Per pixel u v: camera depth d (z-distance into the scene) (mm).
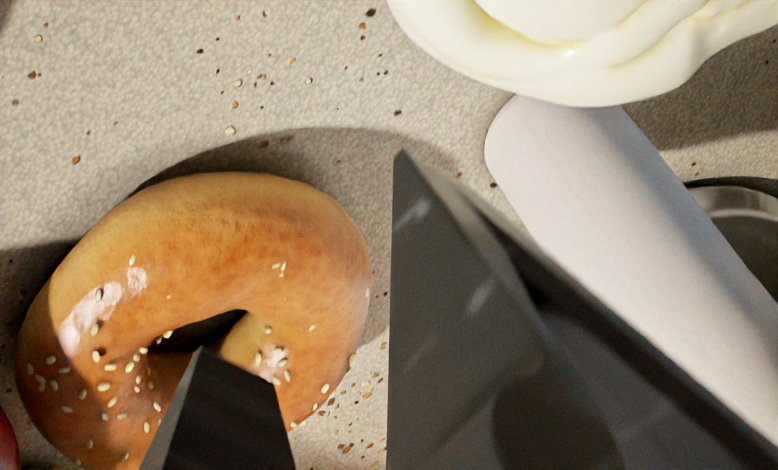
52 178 451
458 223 157
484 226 171
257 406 200
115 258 446
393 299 159
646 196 471
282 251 458
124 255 445
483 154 518
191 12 433
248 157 476
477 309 143
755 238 587
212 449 192
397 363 150
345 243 473
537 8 367
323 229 466
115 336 453
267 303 468
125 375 465
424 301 153
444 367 142
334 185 499
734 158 573
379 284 538
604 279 466
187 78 448
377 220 517
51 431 473
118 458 484
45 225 461
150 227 446
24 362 462
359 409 579
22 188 449
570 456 118
